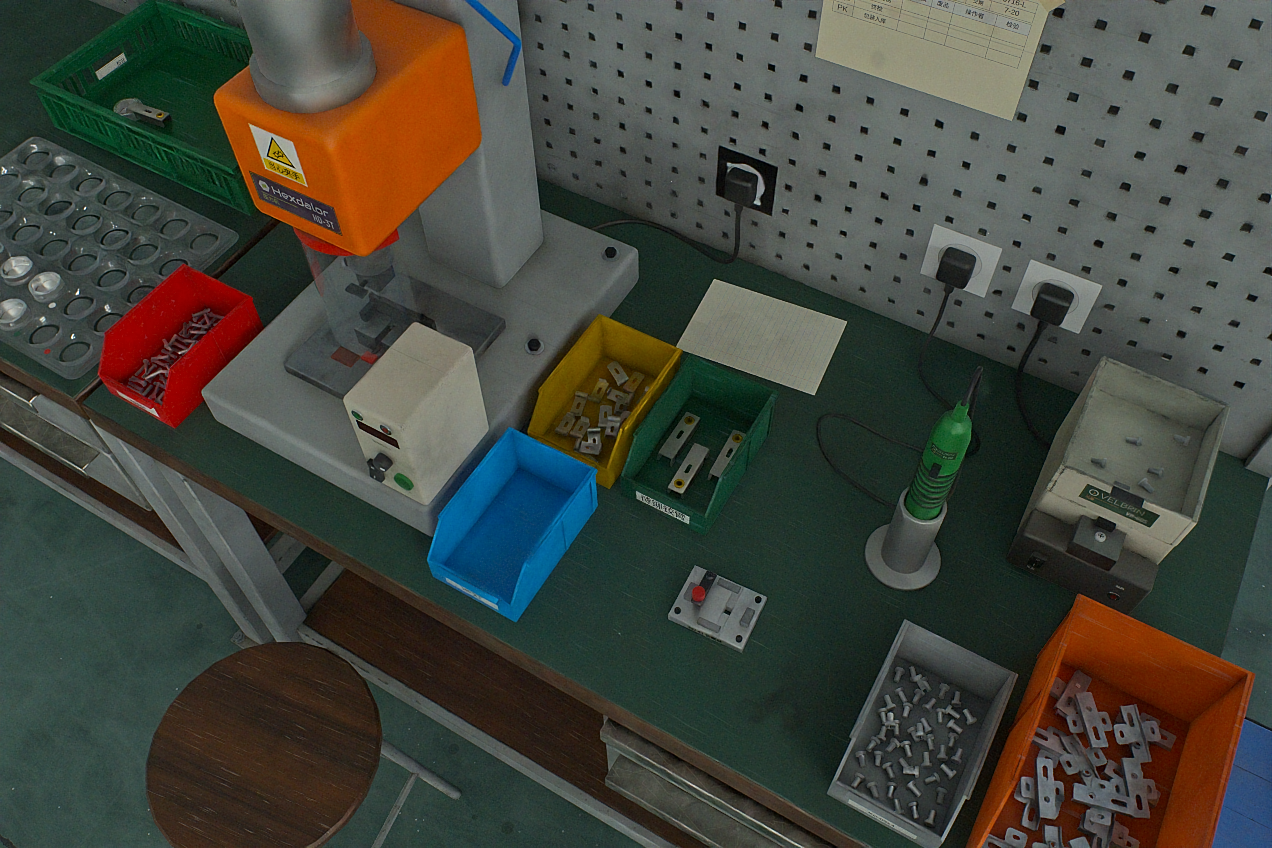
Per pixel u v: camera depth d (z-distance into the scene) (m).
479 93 1.050
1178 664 0.951
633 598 1.095
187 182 1.453
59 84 1.609
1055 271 1.136
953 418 0.912
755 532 1.139
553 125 1.379
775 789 0.979
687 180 1.325
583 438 1.209
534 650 1.062
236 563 1.542
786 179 1.239
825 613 1.083
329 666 1.424
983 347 1.271
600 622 1.079
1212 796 0.858
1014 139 1.047
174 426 1.224
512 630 1.075
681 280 1.358
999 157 1.070
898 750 0.995
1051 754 0.987
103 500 1.911
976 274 1.195
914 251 1.218
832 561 1.118
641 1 1.161
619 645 1.064
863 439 1.210
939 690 1.029
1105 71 0.949
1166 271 1.065
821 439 1.204
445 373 1.016
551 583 1.105
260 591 1.620
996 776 0.959
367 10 0.973
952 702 1.015
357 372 1.177
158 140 1.416
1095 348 1.184
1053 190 1.066
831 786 0.956
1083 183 1.042
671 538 1.136
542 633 1.072
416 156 0.974
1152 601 1.087
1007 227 1.127
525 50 1.307
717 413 1.228
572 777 1.612
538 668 1.067
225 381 1.190
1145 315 1.117
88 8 1.727
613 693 1.035
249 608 1.813
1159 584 1.099
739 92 1.182
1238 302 1.048
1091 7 0.915
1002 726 1.012
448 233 1.230
